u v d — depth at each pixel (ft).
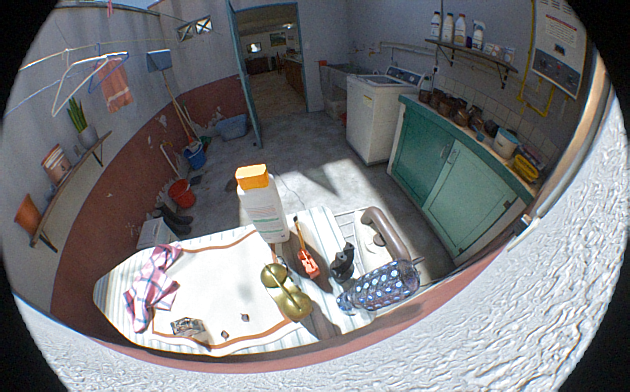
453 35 2.223
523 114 1.828
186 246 1.498
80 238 1.355
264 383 0.378
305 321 1.044
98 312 1.105
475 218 2.769
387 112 4.858
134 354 0.512
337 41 7.546
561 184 0.287
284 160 7.038
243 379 0.434
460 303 0.505
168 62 4.054
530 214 0.855
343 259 0.847
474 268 1.162
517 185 1.653
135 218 3.328
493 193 2.246
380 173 6.115
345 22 6.760
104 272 1.740
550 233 0.227
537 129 1.565
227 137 8.685
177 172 6.115
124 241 2.688
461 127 2.746
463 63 2.795
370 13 4.983
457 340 0.225
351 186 5.783
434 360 0.202
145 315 0.882
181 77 6.460
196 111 8.081
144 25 2.843
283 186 6.019
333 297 1.158
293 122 9.473
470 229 2.934
